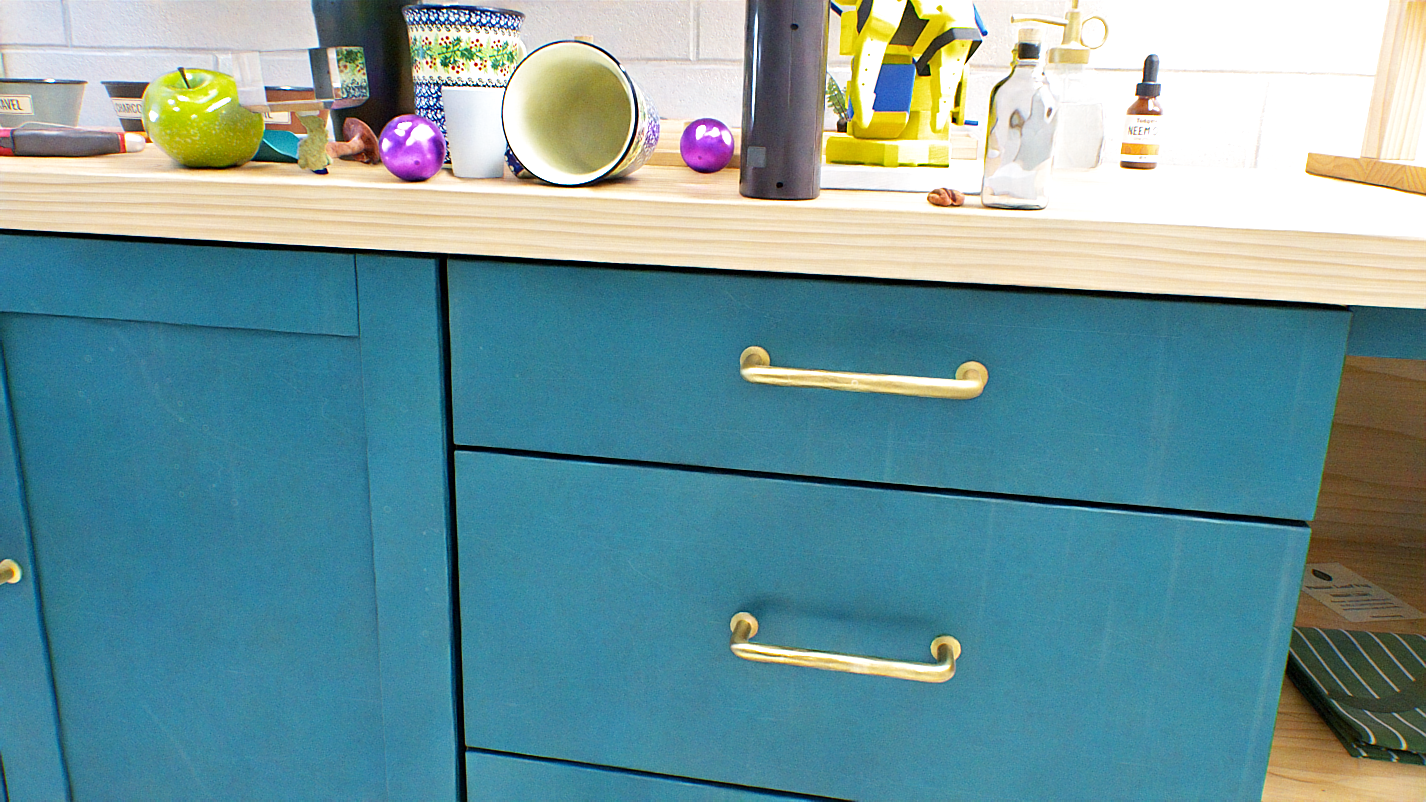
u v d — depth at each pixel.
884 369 0.649
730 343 0.663
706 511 0.695
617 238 0.646
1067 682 0.679
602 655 0.738
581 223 0.648
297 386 0.730
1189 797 0.684
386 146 0.680
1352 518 1.201
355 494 0.744
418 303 0.692
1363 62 1.104
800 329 0.653
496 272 0.680
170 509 0.776
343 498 0.746
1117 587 0.657
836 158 0.766
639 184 0.727
